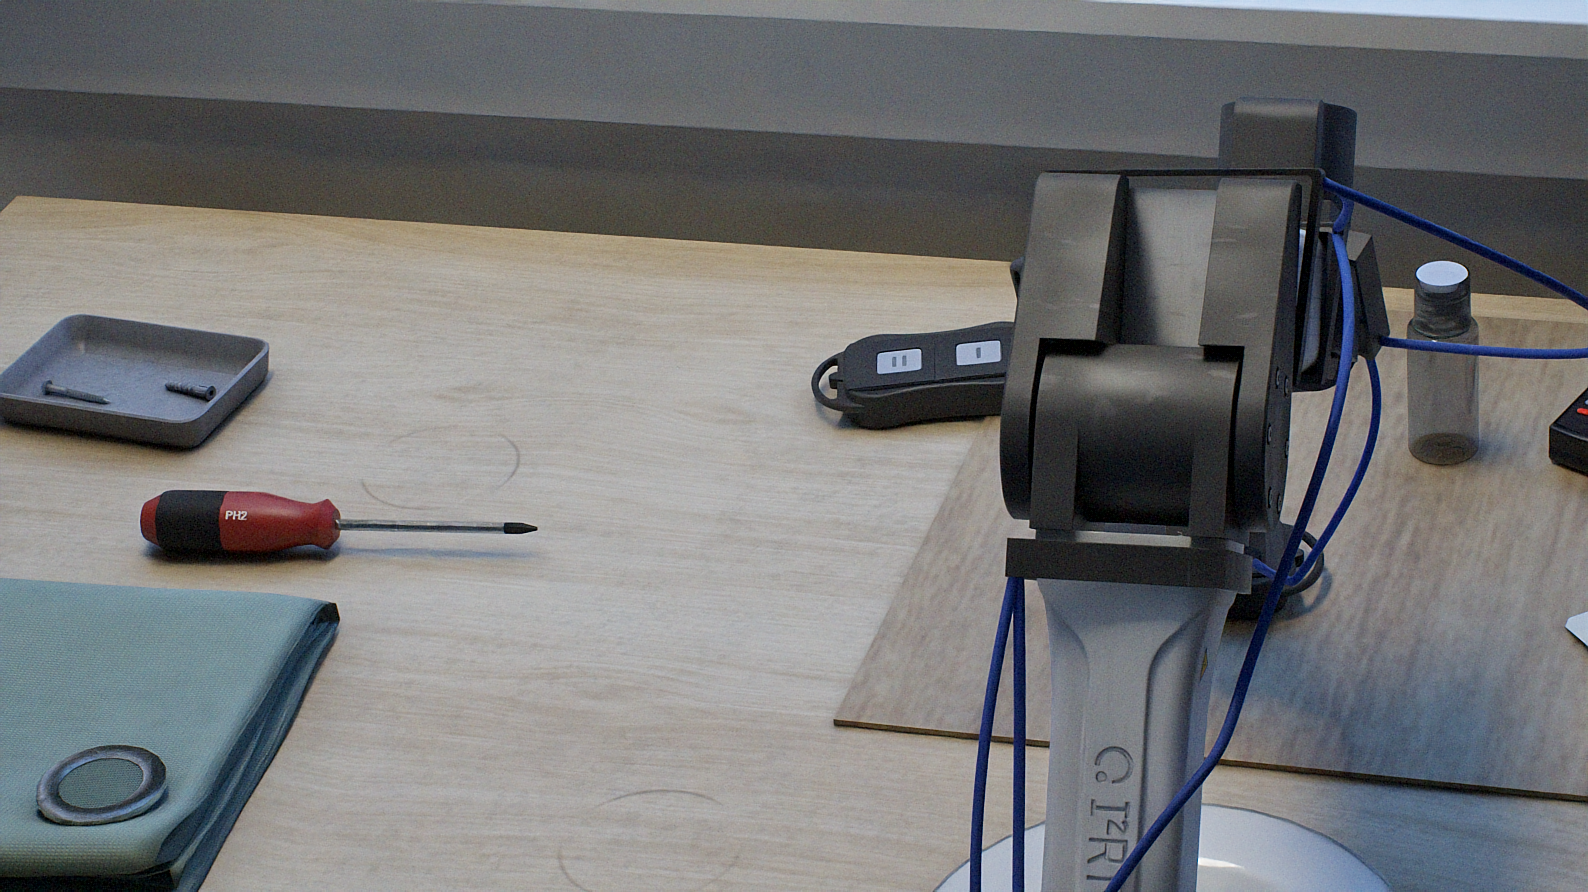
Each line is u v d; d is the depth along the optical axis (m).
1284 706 1.775
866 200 2.245
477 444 2.041
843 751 1.781
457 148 2.308
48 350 2.137
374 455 2.040
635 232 2.303
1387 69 2.090
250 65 2.300
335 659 1.881
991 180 2.215
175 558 1.971
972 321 2.106
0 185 2.421
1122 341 1.396
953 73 2.167
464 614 1.905
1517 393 1.988
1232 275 1.348
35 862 1.717
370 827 1.762
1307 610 1.839
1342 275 1.501
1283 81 2.111
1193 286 1.391
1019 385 1.344
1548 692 1.767
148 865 1.706
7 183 2.418
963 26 2.117
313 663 1.868
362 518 1.988
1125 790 1.326
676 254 2.199
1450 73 2.080
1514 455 1.939
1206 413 1.326
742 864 1.716
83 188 2.403
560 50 2.233
